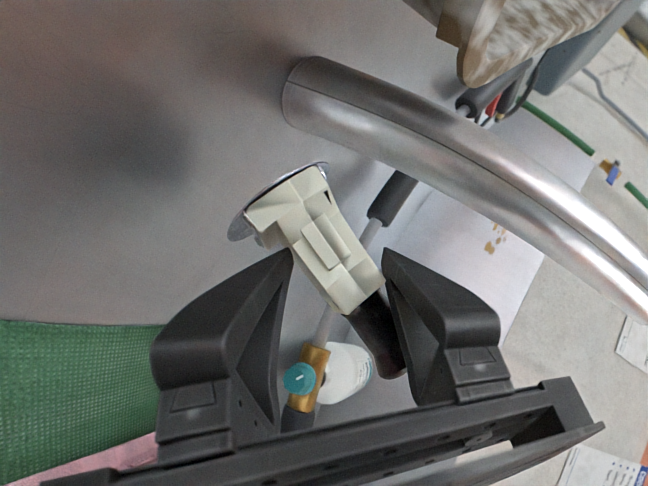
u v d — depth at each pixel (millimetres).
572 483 619
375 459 57
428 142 79
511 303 463
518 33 62
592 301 600
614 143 587
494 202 106
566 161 478
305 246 63
